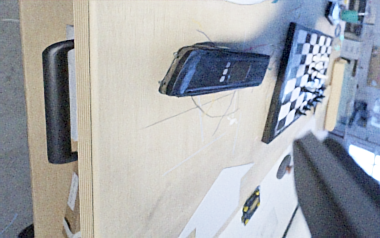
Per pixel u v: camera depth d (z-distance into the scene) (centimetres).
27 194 45.4
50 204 38.9
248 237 33.1
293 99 37.6
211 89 16.4
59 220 40.5
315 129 67.7
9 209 43.4
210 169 21.5
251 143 28.8
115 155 12.8
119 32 11.9
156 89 14.5
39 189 37.1
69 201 40.5
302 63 39.0
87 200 12.5
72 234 38.4
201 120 19.1
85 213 12.8
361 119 315.4
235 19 21.2
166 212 17.1
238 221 29.1
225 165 23.9
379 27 342.1
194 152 19.0
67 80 13.6
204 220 21.9
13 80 41.0
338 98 80.4
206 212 21.9
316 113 58.6
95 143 11.7
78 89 11.8
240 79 19.6
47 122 13.1
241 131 25.8
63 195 40.4
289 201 52.7
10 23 39.5
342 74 79.0
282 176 40.7
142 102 13.8
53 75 12.9
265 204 37.6
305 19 40.8
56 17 35.5
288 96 35.0
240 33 22.3
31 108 34.6
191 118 17.9
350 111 314.2
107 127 12.1
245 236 32.0
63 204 40.6
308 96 47.0
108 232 13.2
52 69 12.8
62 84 13.4
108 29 11.4
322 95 57.4
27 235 44.6
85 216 12.8
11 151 42.3
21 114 42.7
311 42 42.1
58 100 13.3
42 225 38.3
